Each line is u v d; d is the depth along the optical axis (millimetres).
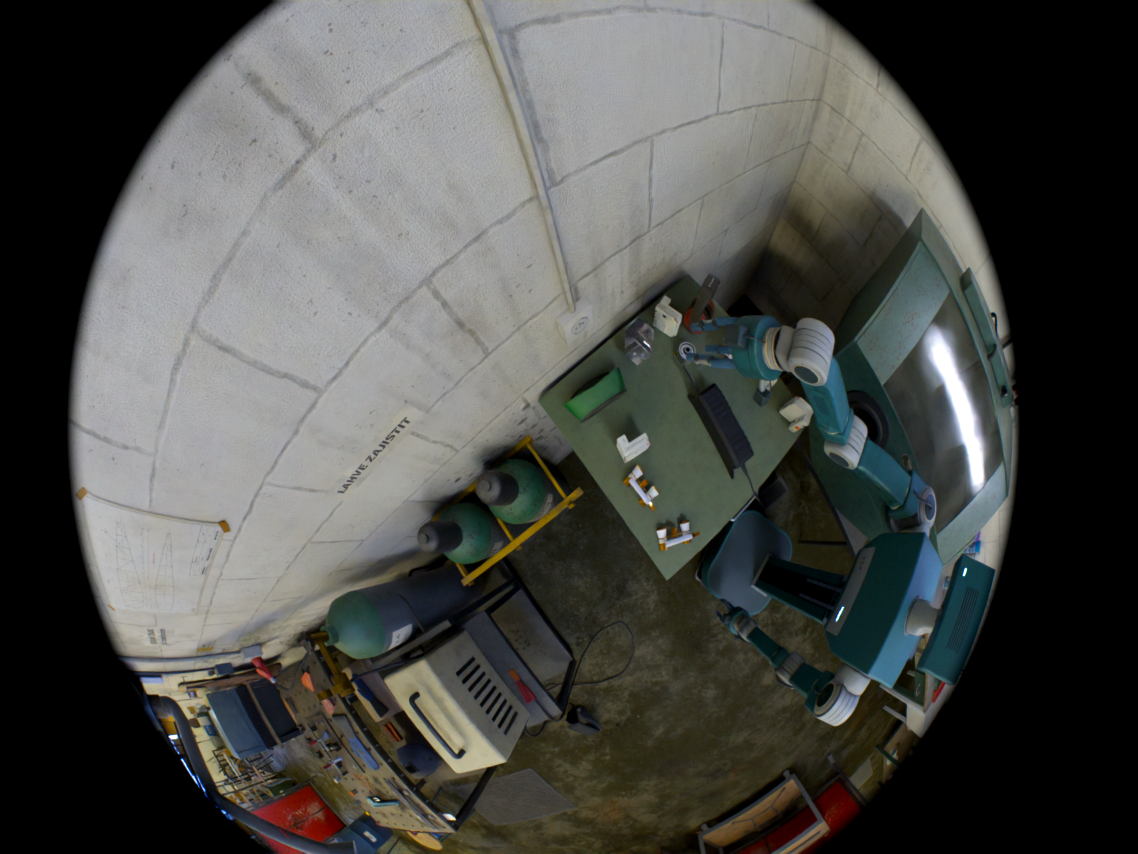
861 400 553
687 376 833
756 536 1271
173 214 69
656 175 473
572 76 236
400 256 336
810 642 1205
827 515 1372
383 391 502
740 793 939
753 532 1280
